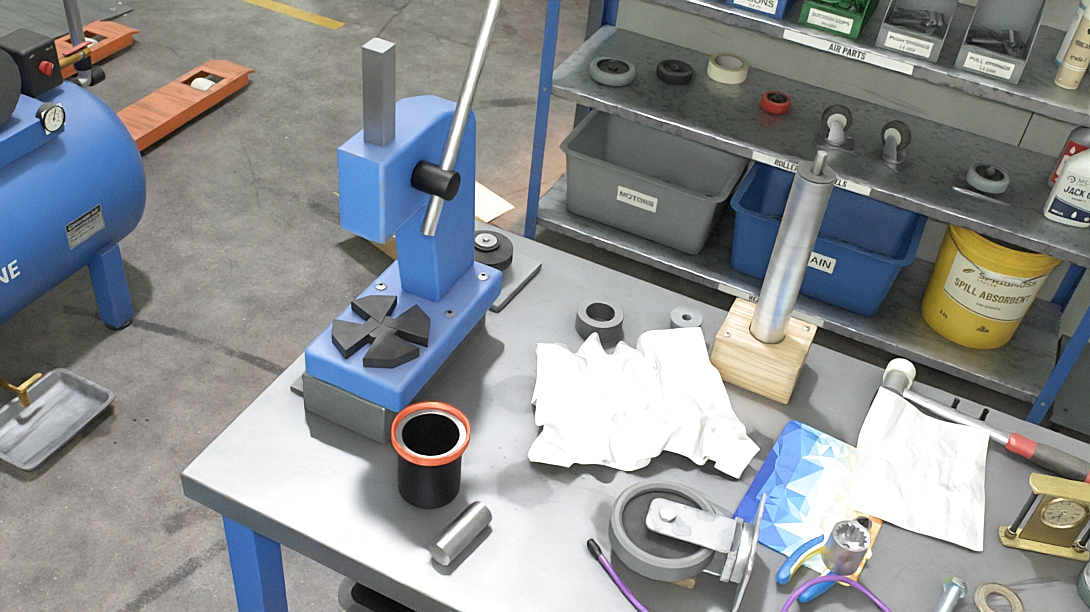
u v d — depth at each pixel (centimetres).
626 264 307.4
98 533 218.0
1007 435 137.8
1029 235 240.2
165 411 246.0
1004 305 262.7
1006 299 261.3
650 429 132.0
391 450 128.7
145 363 257.5
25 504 221.8
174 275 284.2
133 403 247.0
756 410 140.3
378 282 136.3
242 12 410.3
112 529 219.1
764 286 136.7
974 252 256.9
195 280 283.4
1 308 226.4
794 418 139.8
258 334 269.4
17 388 233.4
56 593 206.2
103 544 216.0
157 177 318.8
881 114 278.9
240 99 359.0
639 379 137.3
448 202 125.4
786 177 301.8
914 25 243.5
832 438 137.1
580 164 290.8
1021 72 223.9
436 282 131.3
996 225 242.1
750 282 286.7
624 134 317.7
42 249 230.0
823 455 134.6
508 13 432.4
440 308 133.5
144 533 219.1
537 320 150.3
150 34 389.3
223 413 247.3
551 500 125.1
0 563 210.1
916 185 252.4
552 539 120.7
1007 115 270.5
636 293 157.2
